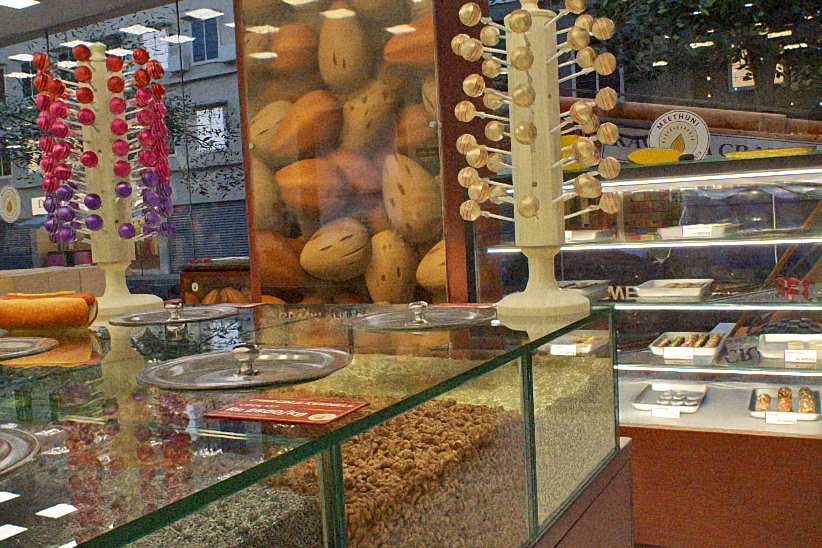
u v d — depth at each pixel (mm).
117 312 1289
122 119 1258
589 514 932
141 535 344
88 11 5547
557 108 984
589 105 915
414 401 563
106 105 1304
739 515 2139
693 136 3776
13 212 6199
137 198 1348
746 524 2132
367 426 508
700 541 2195
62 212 1251
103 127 1304
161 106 1333
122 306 1292
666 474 2223
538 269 1002
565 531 852
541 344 796
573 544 877
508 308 987
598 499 966
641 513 2267
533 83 969
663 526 2240
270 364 772
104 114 1303
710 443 2159
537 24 963
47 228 1286
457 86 2702
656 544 2254
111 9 5471
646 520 2262
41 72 1311
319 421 494
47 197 1326
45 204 1282
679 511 2215
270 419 506
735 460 2132
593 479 952
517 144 987
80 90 1230
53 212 1291
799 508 2065
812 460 2040
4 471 412
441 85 2595
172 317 1193
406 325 994
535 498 775
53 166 1282
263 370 726
